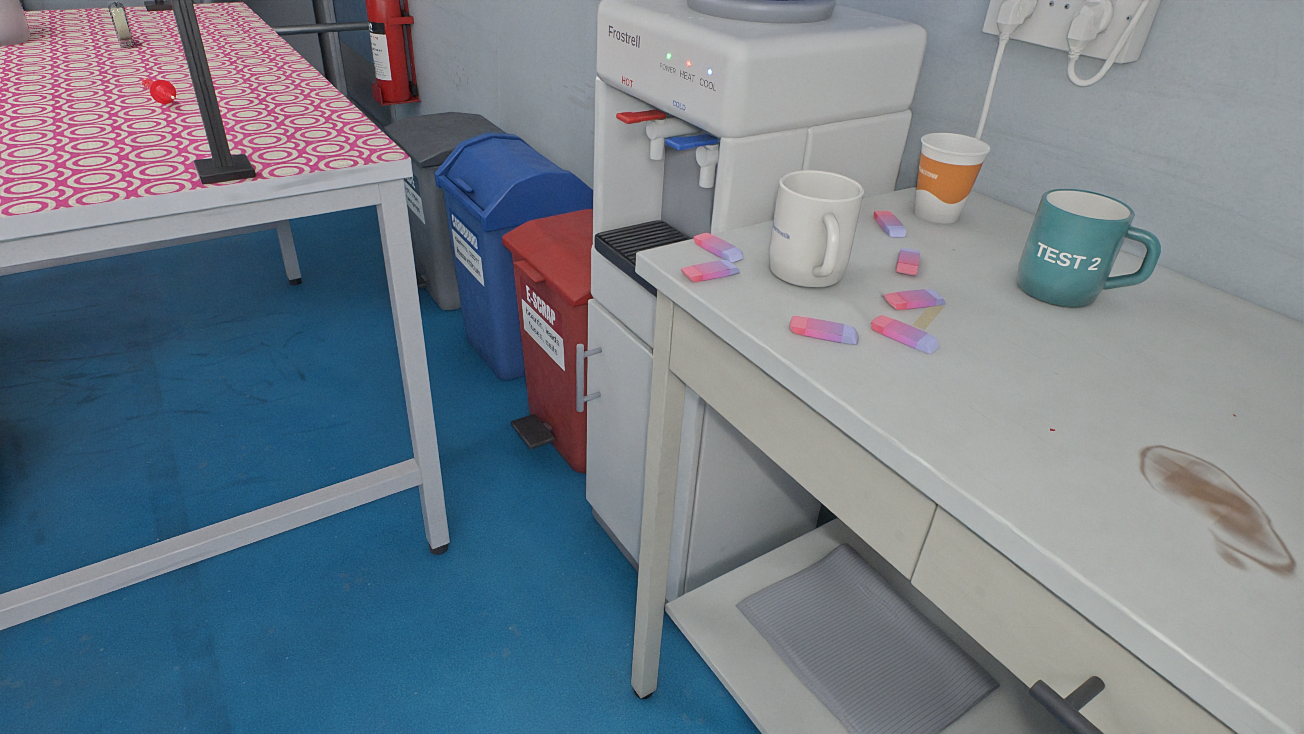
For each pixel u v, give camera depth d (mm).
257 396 1807
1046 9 843
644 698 1208
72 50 1417
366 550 1434
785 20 898
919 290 747
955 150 919
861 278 780
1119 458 559
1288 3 698
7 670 1199
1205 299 777
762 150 884
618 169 1135
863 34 891
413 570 1400
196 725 1140
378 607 1329
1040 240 736
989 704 991
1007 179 973
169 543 1147
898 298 732
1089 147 878
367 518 1501
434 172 1928
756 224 882
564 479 1620
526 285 1539
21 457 1598
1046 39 852
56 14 1668
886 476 611
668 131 1046
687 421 1085
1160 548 486
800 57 847
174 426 1703
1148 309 754
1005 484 529
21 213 828
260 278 2280
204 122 903
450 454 1668
